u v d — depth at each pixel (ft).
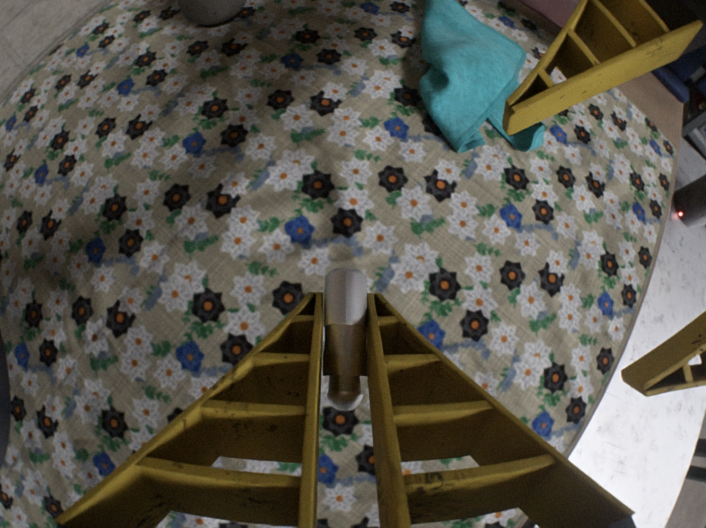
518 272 0.901
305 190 0.913
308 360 0.246
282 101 0.982
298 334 0.297
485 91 0.992
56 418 0.697
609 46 0.236
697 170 1.885
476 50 0.977
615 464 1.313
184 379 0.769
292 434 0.210
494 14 1.190
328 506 0.718
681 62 1.147
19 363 0.719
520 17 1.207
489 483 0.165
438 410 0.205
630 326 0.888
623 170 1.038
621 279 0.925
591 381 0.837
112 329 0.780
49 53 1.008
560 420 0.804
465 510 0.183
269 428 0.207
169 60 1.006
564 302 0.890
